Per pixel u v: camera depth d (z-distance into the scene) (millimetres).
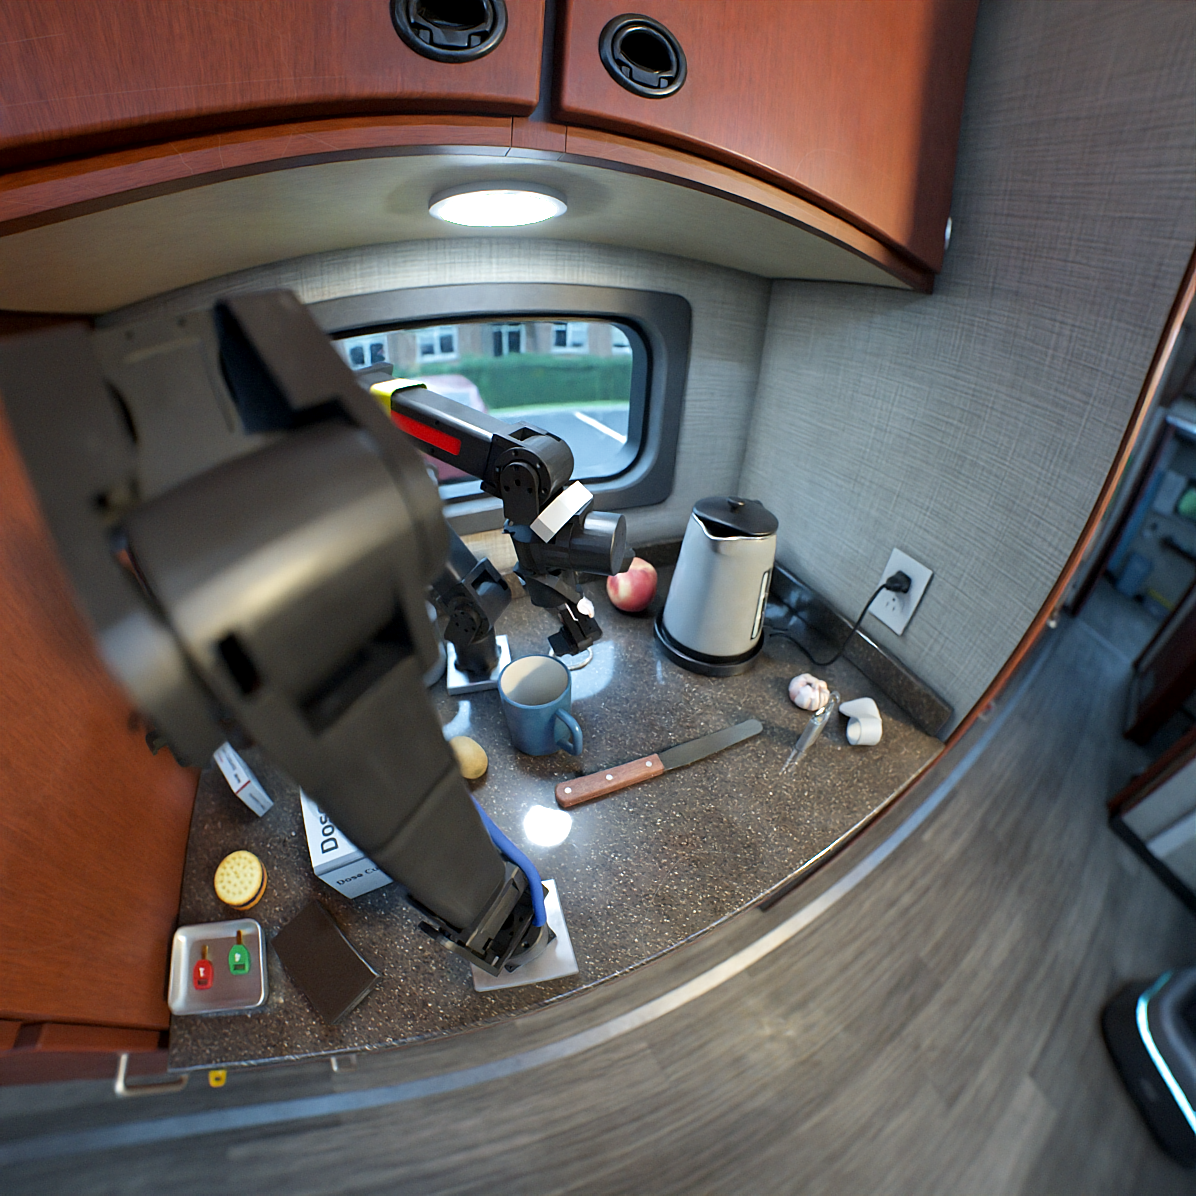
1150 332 155
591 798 436
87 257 103
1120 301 168
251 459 67
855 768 469
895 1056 609
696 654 595
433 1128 486
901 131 194
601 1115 568
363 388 92
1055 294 223
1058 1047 464
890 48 137
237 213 148
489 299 441
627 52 132
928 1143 393
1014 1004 617
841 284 468
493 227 350
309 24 62
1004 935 812
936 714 491
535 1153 474
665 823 415
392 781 115
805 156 200
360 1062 579
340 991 226
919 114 183
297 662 72
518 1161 452
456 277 412
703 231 349
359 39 77
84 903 133
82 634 215
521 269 439
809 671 613
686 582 565
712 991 850
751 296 584
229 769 335
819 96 165
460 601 474
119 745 239
